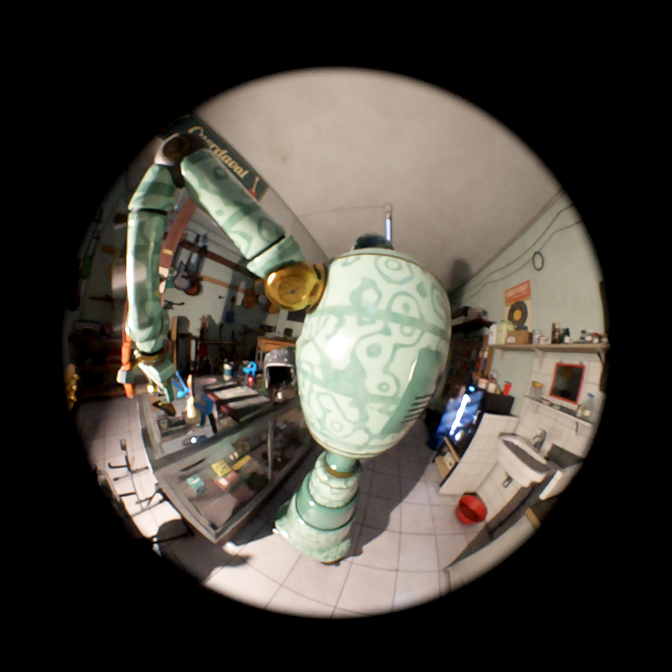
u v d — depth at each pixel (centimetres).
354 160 61.7
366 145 45.5
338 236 182.2
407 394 19.0
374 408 19.5
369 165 64.3
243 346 278.4
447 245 130.7
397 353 17.9
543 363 39.7
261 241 16.5
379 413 19.7
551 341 33.6
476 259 125.5
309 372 24.1
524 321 64.7
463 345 183.5
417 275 18.8
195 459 21.3
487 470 55.3
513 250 65.8
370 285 18.8
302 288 23.8
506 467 30.2
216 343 227.1
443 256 155.0
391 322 17.8
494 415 62.4
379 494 80.0
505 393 70.7
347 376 19.7
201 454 23.6
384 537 39.7
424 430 189.9
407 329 17.8
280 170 73.4
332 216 141.1
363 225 148.3
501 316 100.1
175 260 122.5
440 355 20.0
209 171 6.3
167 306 128.2
